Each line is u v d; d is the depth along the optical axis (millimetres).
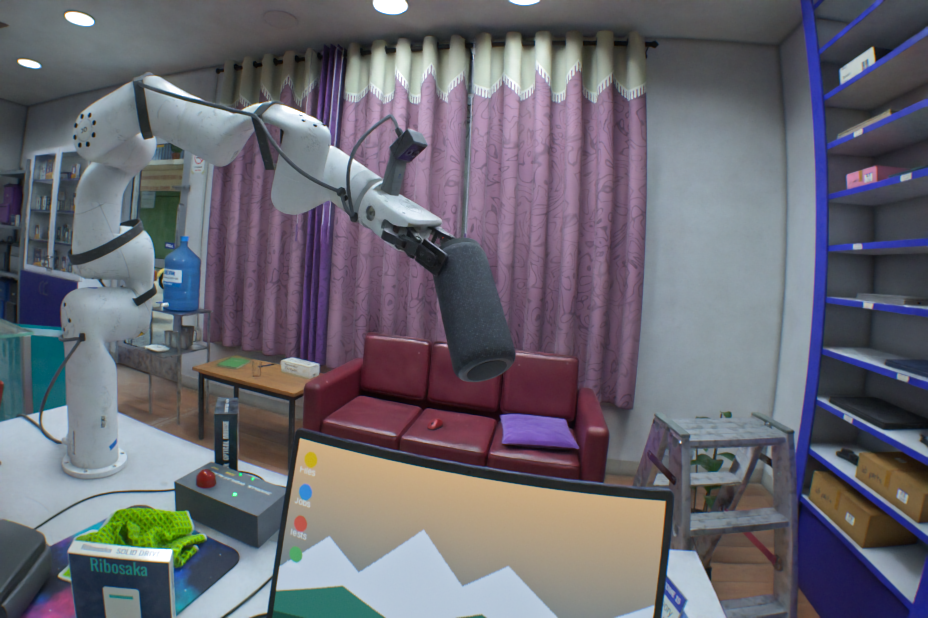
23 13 2454
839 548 1130
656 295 2517
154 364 3686
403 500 373
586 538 324
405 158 664
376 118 2929
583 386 2525
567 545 326
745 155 2381
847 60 1476
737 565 1535
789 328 2172
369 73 3059
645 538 311
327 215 2995
